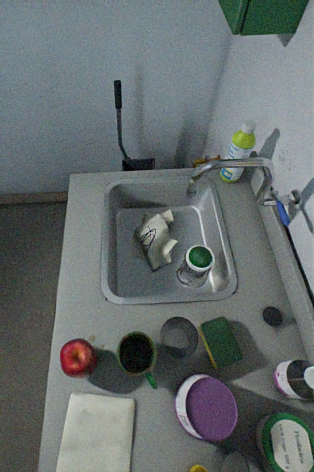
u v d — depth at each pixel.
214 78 1.249
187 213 1.006
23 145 1.531
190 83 1.264
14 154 1.585
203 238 0.951
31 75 1.197
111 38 1.087
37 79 1.214
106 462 0.548
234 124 1.109
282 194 0.771
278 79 0.762
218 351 0.623
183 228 0.974
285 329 0.674
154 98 1.321
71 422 0.578
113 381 0.623
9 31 1.049
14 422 1.310
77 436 0.570
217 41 1.115
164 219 0.947
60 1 0.976
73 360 0.588
